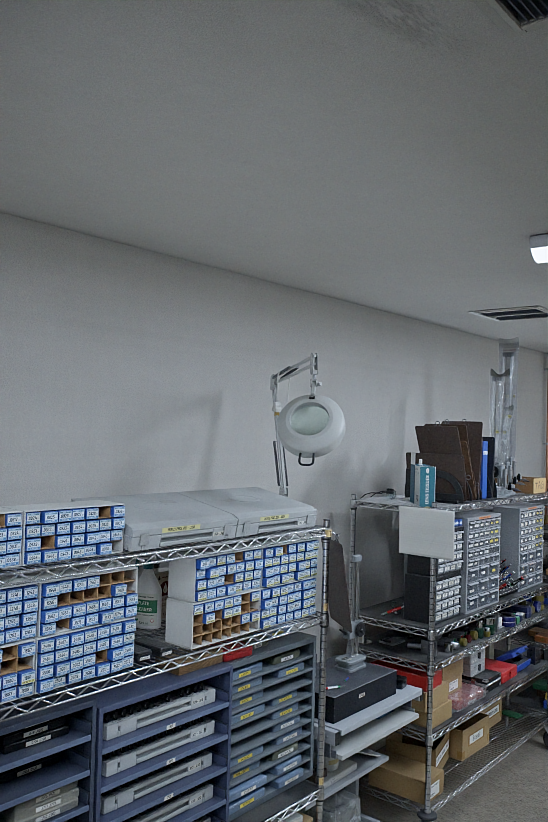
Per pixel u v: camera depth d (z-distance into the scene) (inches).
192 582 89.07
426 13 46.99
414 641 146.38
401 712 127.98
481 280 128.45
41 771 76.71
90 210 92.77
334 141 68.31
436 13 46.96
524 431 226.23
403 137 66.92
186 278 119.32
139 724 84.05
